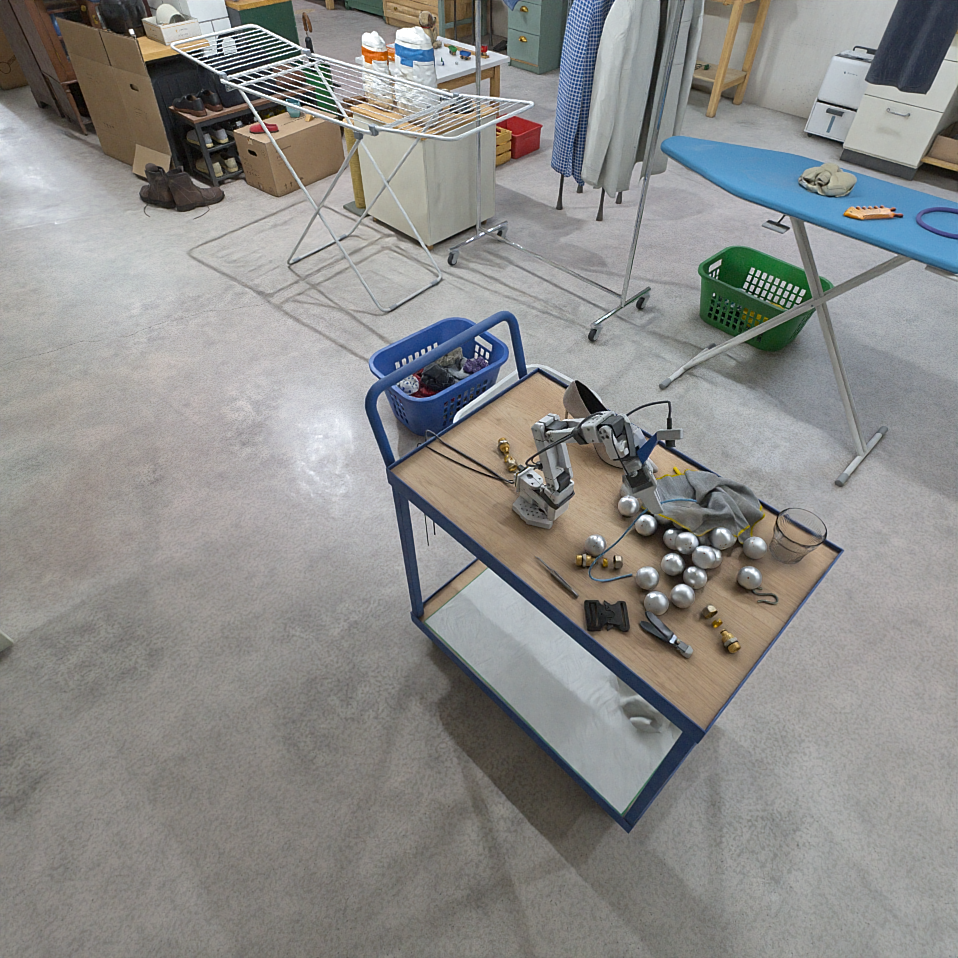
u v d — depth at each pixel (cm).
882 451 250.4
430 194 333.1
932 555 216.9
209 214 387.8
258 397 272.7
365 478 241.0
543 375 157.0
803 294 326.9
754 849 157.3
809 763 171.1
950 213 193.9
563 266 345.9
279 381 280.0
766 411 266.4
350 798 165.3
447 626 179.4
